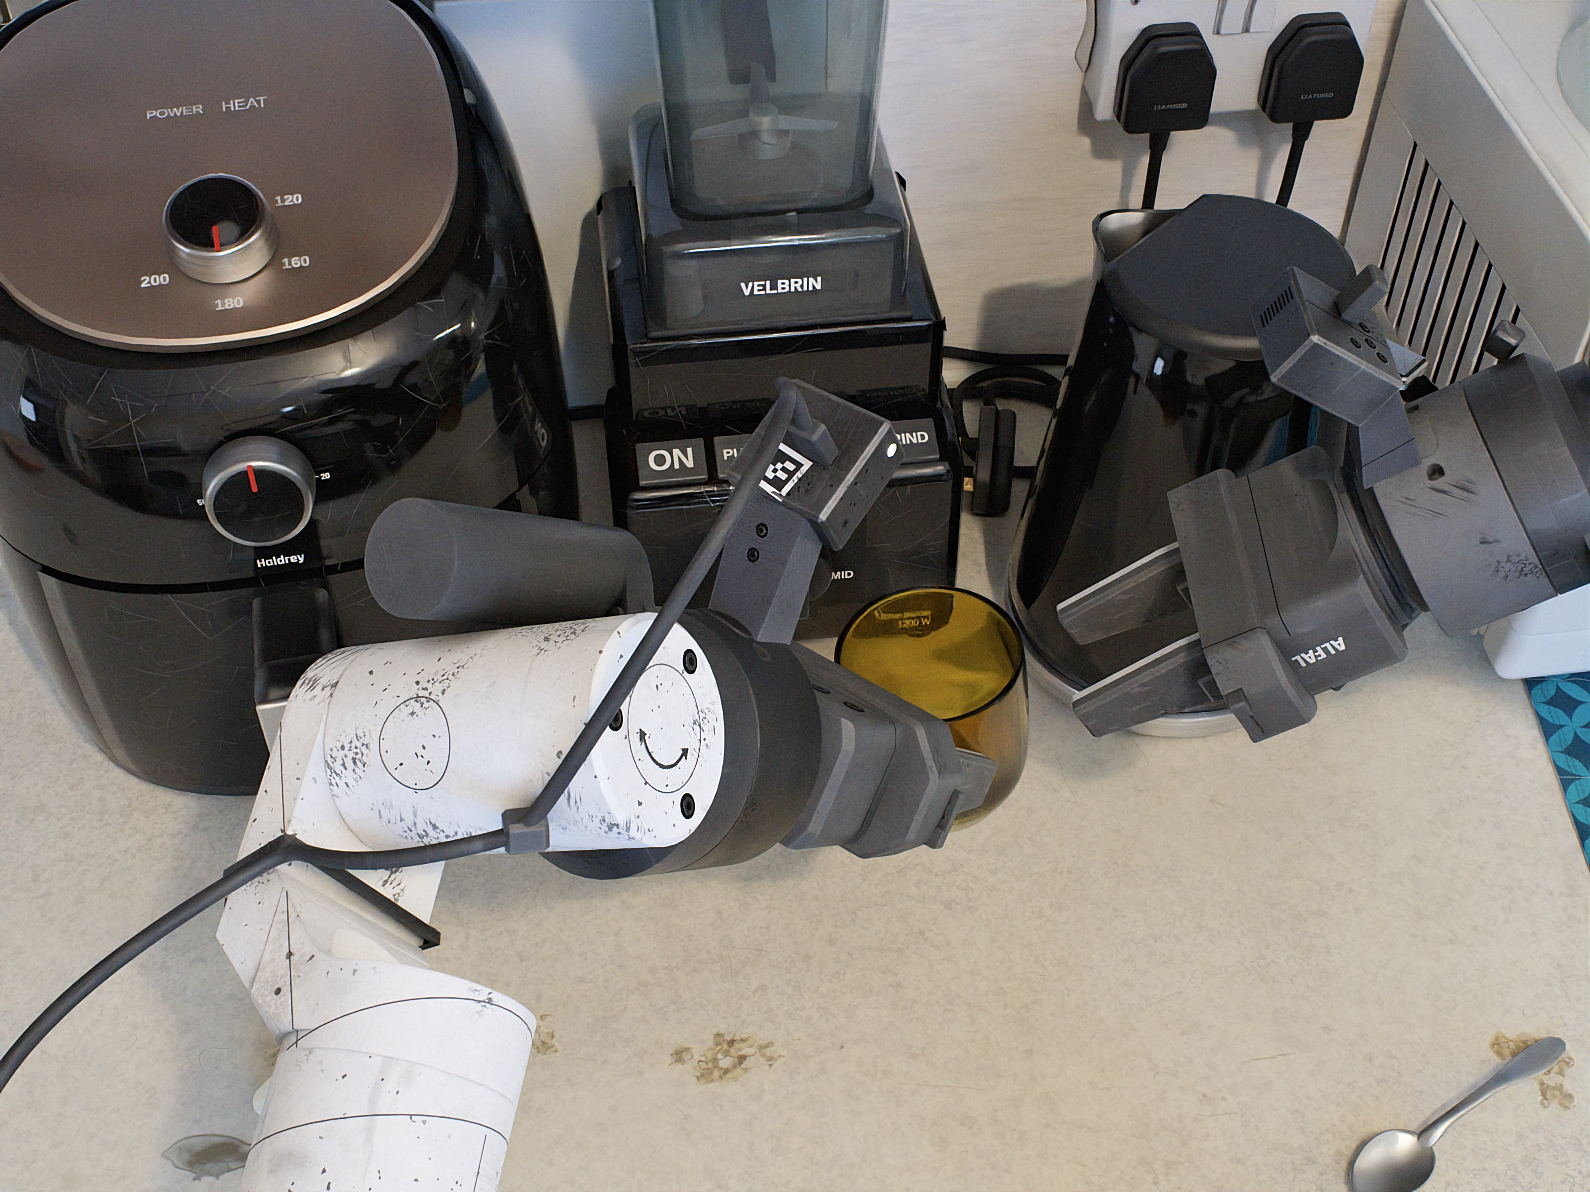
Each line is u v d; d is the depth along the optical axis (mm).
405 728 541
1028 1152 847
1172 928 927
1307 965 913
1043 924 929
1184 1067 876
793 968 911
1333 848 960
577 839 531
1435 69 1015
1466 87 982
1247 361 855
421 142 856
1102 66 1024
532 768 519
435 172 849
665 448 966
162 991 902
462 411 839
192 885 943
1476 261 990
